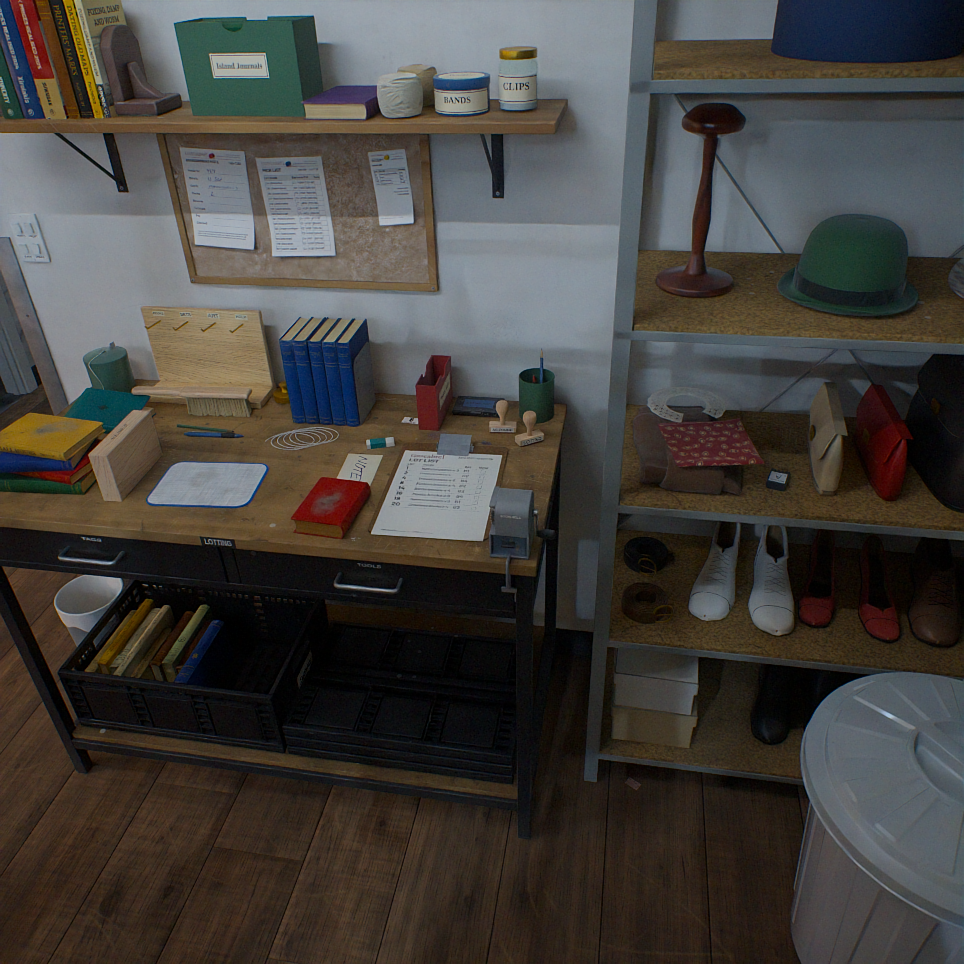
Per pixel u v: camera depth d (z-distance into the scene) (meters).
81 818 2.006
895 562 1.939
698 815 1.958
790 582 1.892
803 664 1.705
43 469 1.635
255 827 1.970
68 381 2.183
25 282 2.033
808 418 1.800
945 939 1.297
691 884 1.818
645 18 1.117
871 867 1.279
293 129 1.471
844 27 1.144
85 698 1.984
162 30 1.646
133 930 1.773
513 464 1.703
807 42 1.187
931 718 1.440
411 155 1.685
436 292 1.852
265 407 1.947
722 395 1.865
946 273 1.512
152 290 1.983
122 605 2.161
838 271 1.345
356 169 1.722
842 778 1.372
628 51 1.518
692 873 1.839
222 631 2.135
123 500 1.639
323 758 1.937
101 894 1.843
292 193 1.775
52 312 2.070
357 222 1.785
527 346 1.885
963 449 1.450
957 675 1.650
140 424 1.685
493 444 1.772
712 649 1.730
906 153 1.528
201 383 2.024
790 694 2.102
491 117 1.443
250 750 1.975
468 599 1.524
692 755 1.957
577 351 1.870
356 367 1.792
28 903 1.831
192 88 1.524
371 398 1.917
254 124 1.479
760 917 1.752
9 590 1.787
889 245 1.324
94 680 1.930
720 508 1.534
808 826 1.537
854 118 1.512
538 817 1.967
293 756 1.956
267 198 1.791
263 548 1.522
